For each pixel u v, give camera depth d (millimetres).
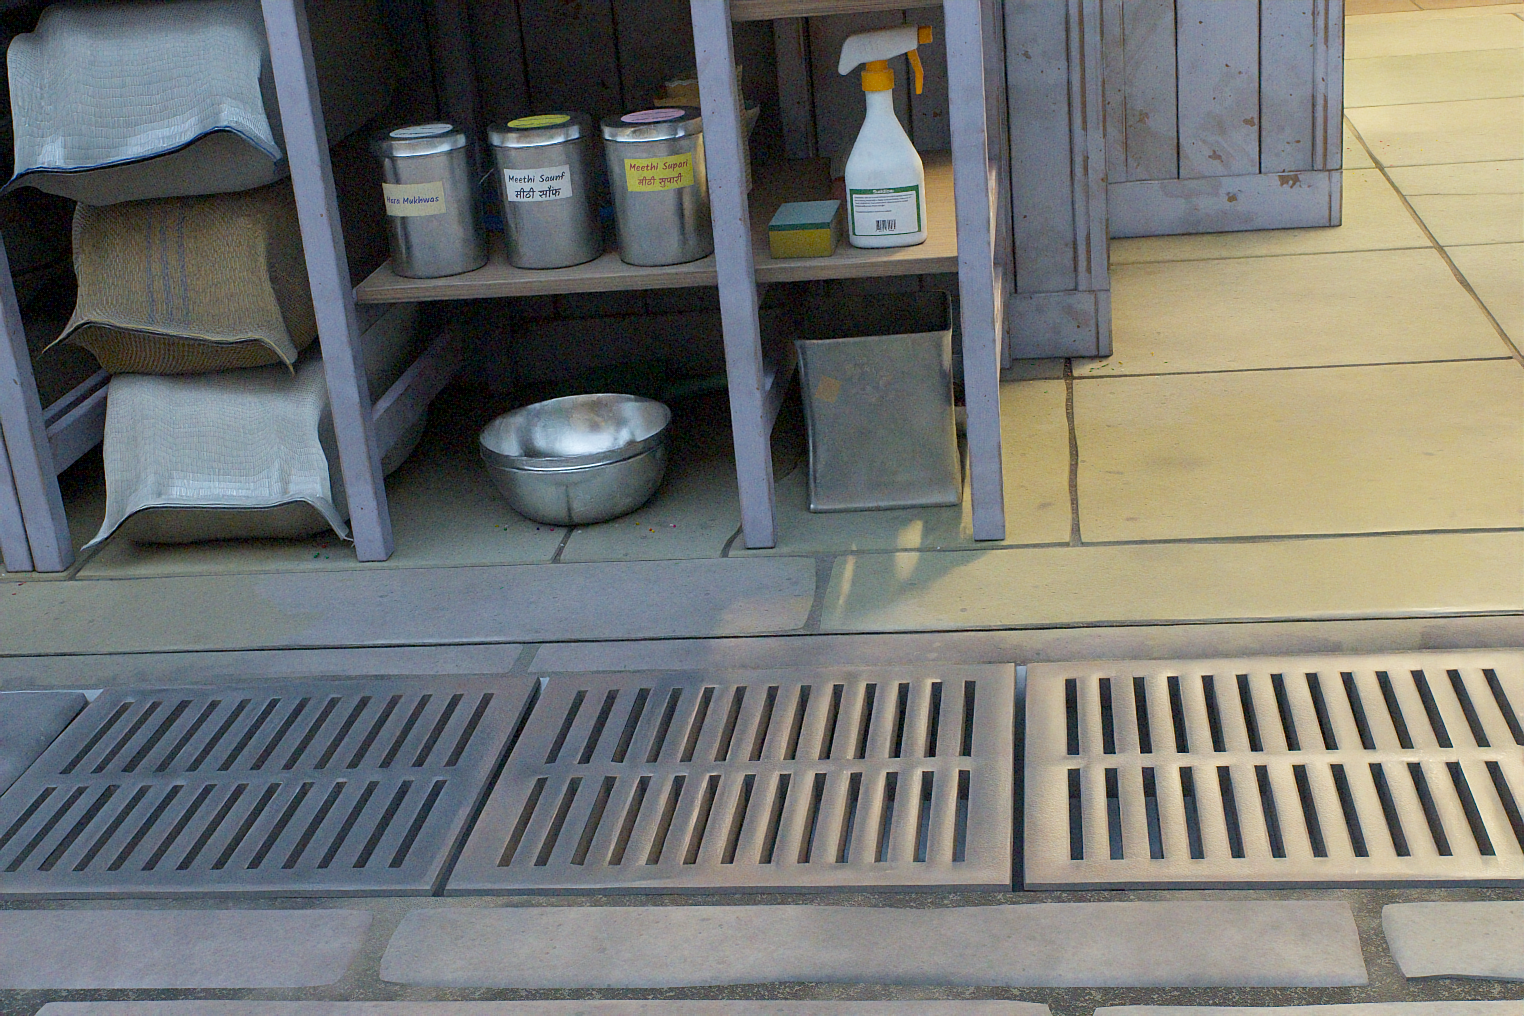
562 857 1617
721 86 2007
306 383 2275
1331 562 2020
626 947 1490
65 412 2412
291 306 2250
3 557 2311
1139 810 1605
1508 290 2825
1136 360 2682
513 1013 1425
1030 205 2653
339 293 2137
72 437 2347
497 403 2758
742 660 1932
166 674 2021
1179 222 3260
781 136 2661
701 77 2006
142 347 2256
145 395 2276
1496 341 2620
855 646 1939
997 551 2123
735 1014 1400
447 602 2126
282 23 2039
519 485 2261
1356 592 1948
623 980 1455
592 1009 1421
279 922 1567
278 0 2031
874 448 2237
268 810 1735
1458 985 1366
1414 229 3174
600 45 2648
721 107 2014
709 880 1565
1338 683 1776
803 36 2610
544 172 2134
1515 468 2207
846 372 2207
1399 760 1642
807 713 1814
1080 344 2705
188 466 2281
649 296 2763
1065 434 2438
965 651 1906
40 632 2150
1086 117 2593
